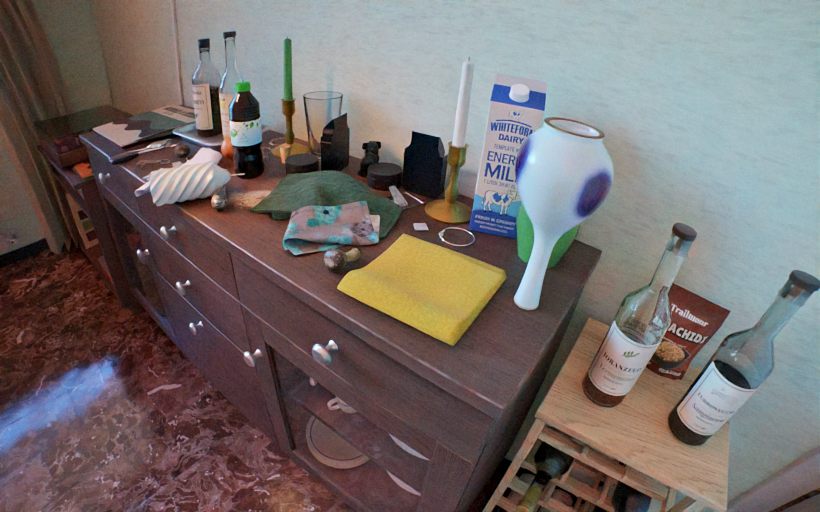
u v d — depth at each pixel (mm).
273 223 685
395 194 763
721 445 516
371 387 579
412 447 591
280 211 696
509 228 687
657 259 645
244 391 998
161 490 999
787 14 395
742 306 572
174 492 1002
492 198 666
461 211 736
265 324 711
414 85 793
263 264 591
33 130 1474
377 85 846
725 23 432
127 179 921
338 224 681
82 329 1469
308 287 554
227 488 1045
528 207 455
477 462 543
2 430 1060
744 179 499
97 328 1487
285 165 839
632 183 621
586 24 547
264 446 1182
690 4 446
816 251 472
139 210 948
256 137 780
